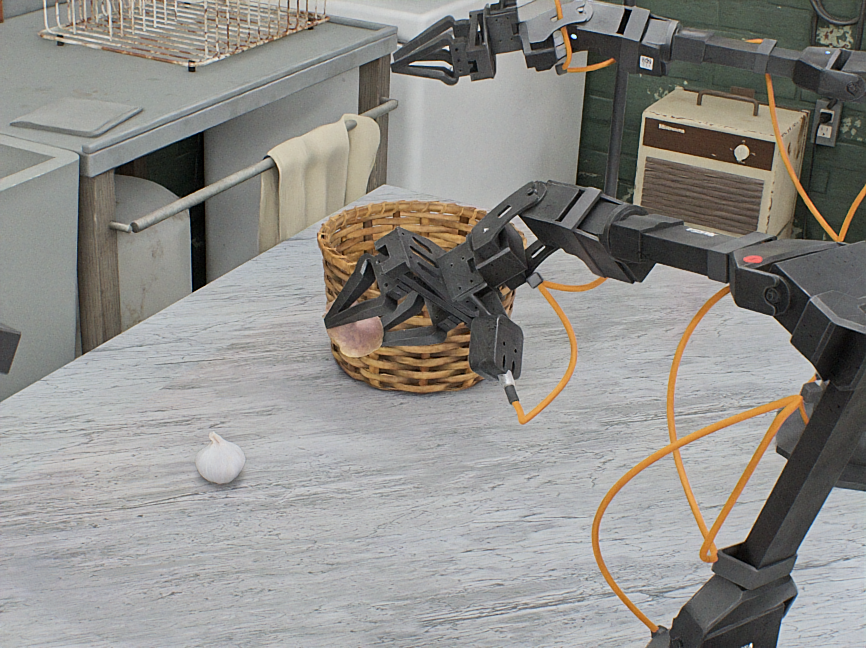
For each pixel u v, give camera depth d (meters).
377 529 1.450
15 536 1.407
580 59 3.583
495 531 1.456
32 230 1.907
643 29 1.545
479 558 1.412
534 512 1.491
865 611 1.359
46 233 1.934
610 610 1.344
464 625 1.314
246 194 3.145
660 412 1.700
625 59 1.577
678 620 1.091
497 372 1.177
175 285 2.566
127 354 1.773
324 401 1.688
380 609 1.330
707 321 1.939
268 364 1.766
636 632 1.315
